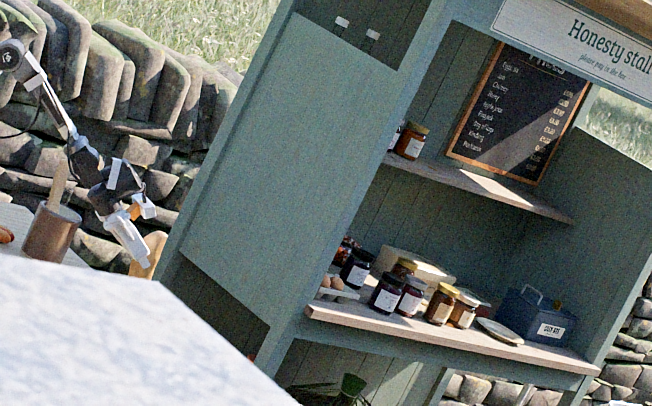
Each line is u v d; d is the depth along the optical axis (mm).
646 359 7107
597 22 4183
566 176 5070
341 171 3946
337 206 3913
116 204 3396
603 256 4919
